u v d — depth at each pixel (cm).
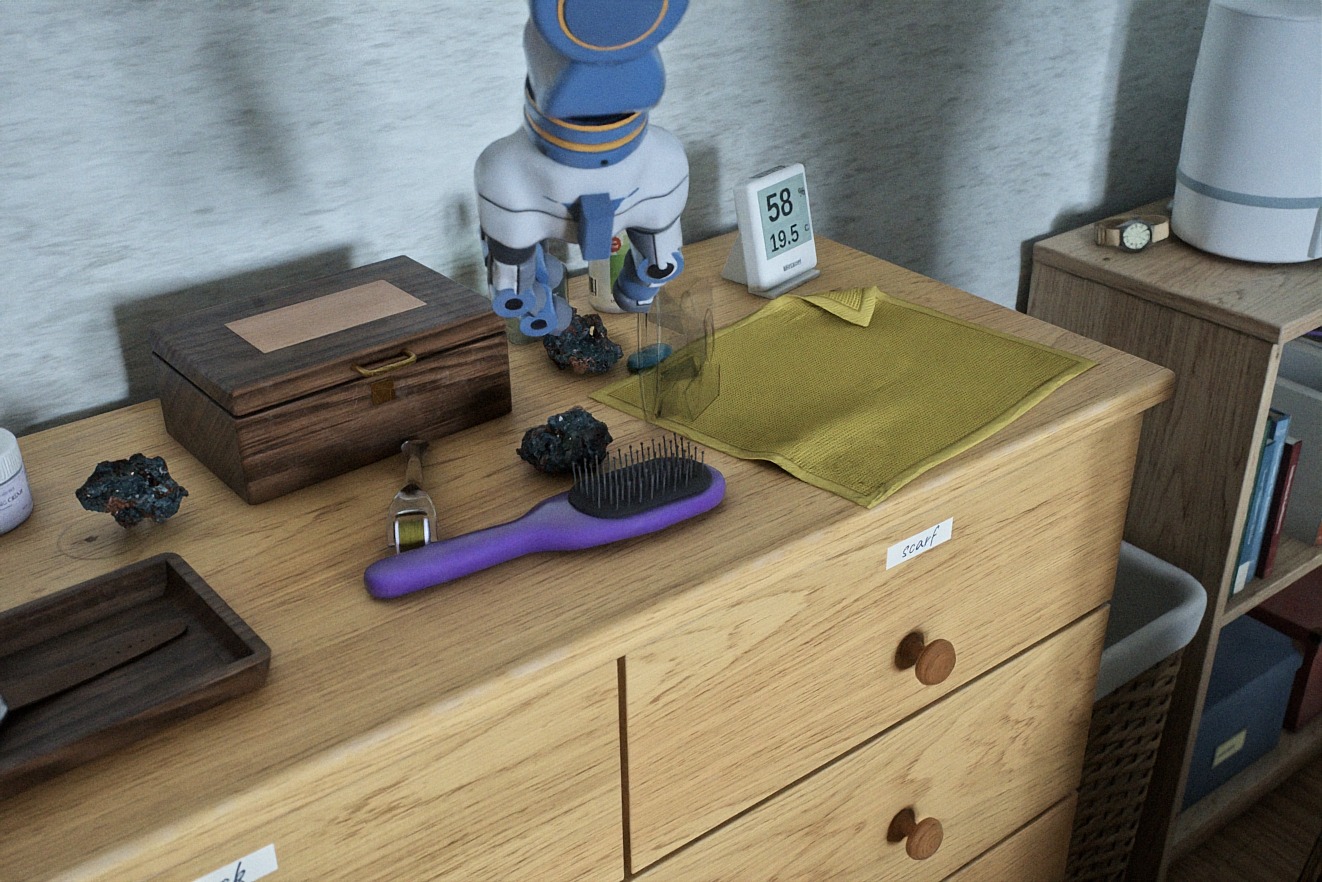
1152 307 150.7
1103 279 154.2
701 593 79.4
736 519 85.7
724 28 123.8
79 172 94.7
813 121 134.6
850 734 96.9
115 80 93.9
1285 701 187.1
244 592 79.7
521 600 78.5
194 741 68.4
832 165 138.5
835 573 88.8
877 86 138.1
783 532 84.3
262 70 99.8
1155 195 175.4
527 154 67.2
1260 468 153.7
